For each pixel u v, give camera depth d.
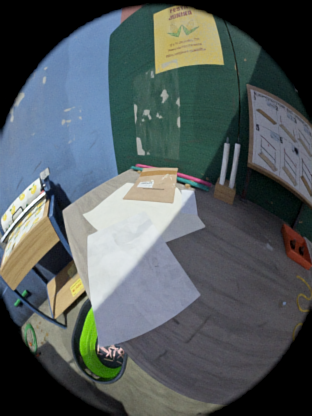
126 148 0.872
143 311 0.160
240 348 0.073
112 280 0.204
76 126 0.596
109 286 0.193
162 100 0.484
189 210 0.364
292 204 0.222
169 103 0.472
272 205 0.326
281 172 0.155
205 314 0.146
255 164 0.204
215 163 0.482
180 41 0.193
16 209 0.236
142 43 0.268
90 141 0.765
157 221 0.334
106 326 0.131
